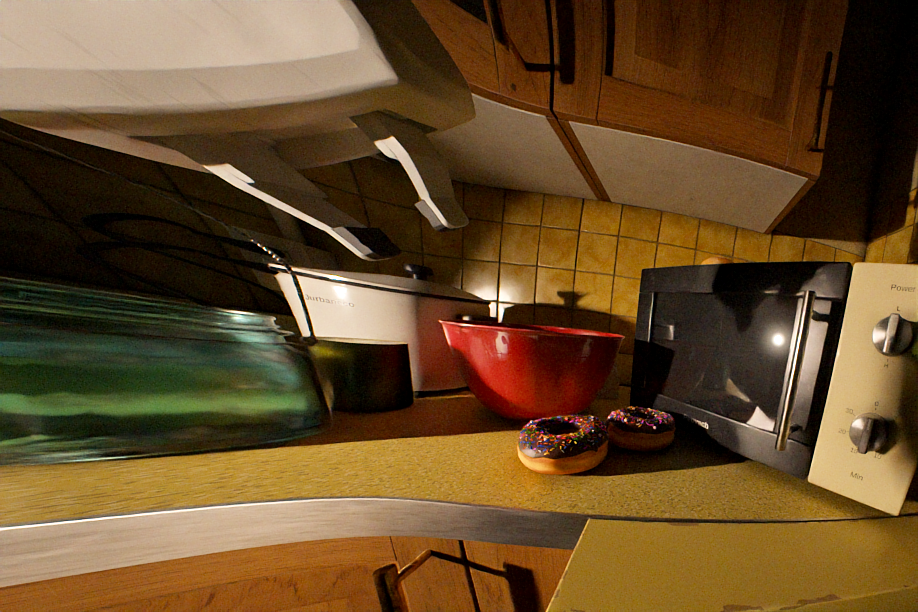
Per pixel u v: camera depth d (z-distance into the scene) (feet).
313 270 1.077
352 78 0.351
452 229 0.510
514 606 0.901
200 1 0.337
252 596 0.725
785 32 1.236
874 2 2.118
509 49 1.039
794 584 0.627
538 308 2.264
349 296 1.081
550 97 1.111
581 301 2.335
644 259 2.358
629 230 2.266
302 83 0.360
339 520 0.588
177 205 1.681
